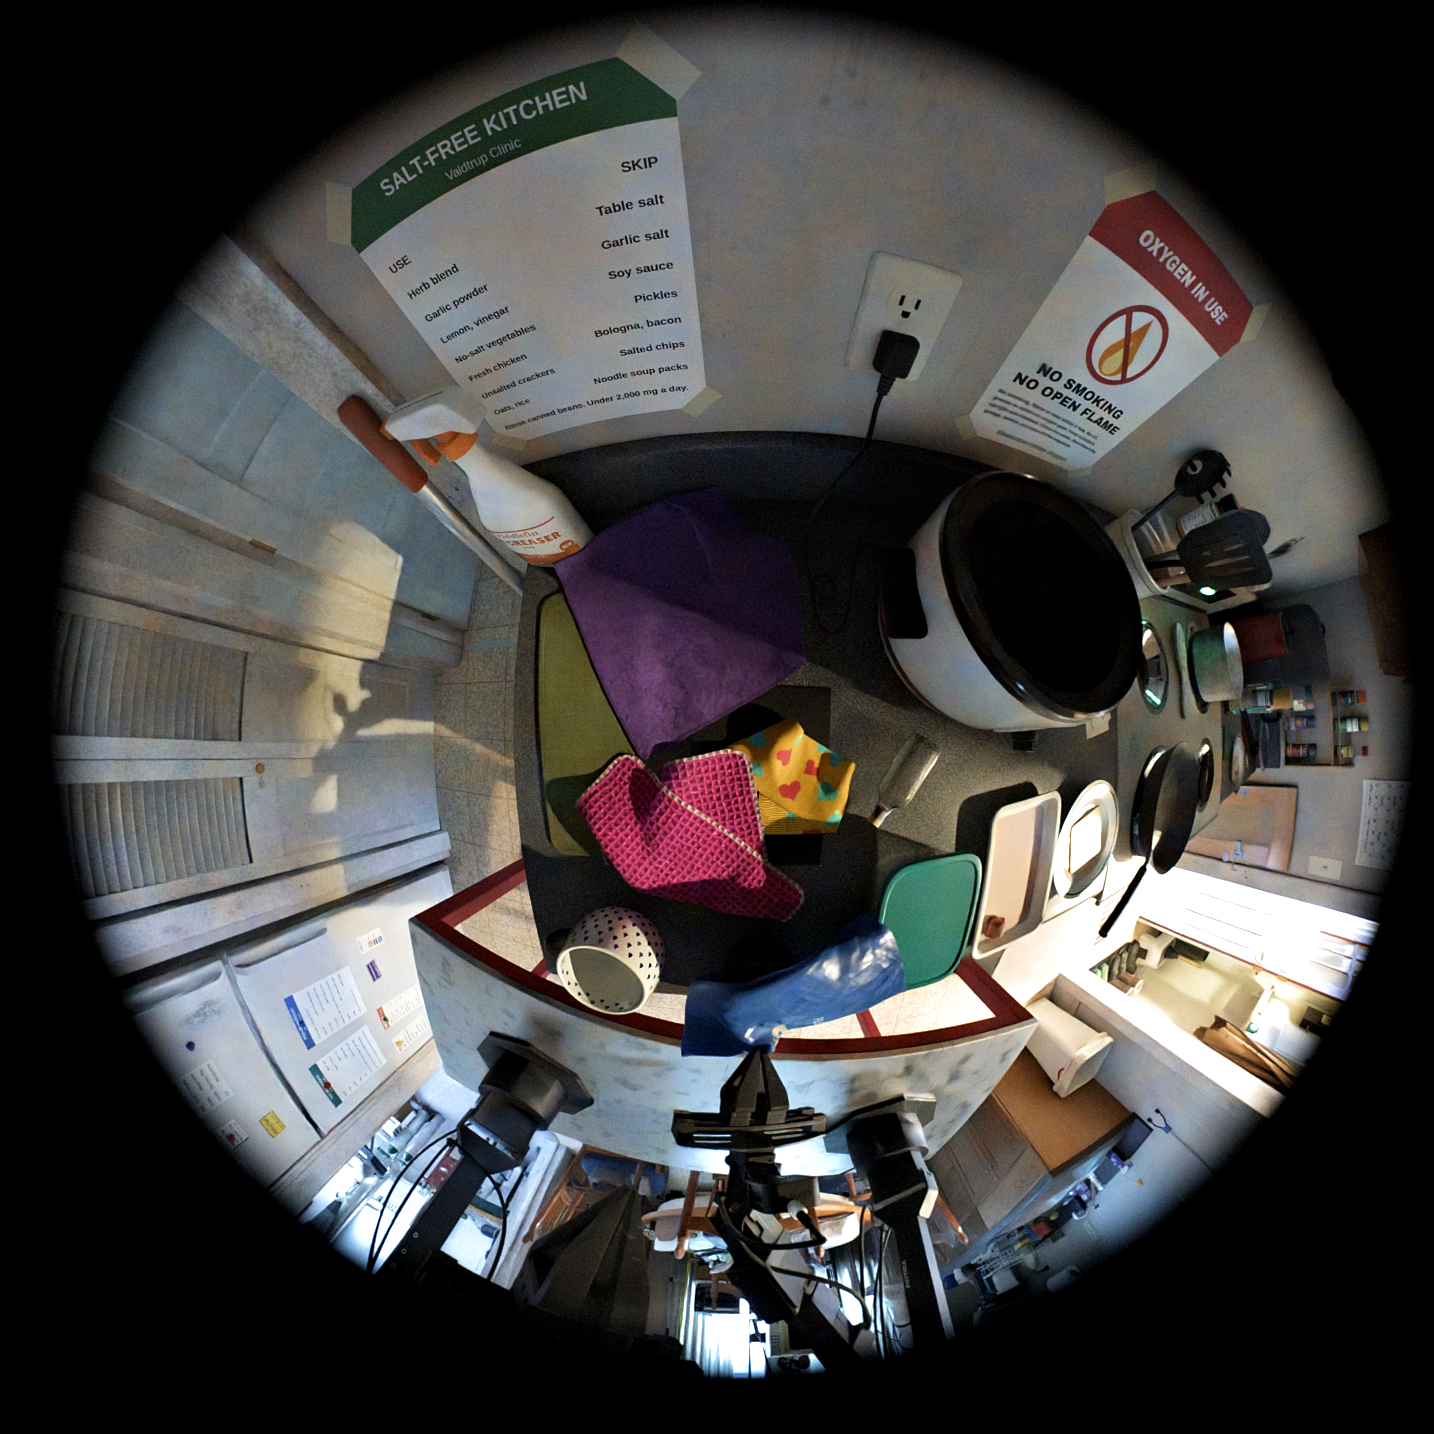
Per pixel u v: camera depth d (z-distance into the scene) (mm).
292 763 505
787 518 388
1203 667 302
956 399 212
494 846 1234
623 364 200
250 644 360
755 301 148
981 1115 619
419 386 149
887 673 364
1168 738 329
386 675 995
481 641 1343
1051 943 848
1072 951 1033
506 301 110
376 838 828
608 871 347
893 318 142
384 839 870
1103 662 223
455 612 1245
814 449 298
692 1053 233
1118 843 315
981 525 274
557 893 344
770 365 212
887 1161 161
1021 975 838
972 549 324
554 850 351
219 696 258
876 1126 222
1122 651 205
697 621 374
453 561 1195
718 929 336
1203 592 264
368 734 886
